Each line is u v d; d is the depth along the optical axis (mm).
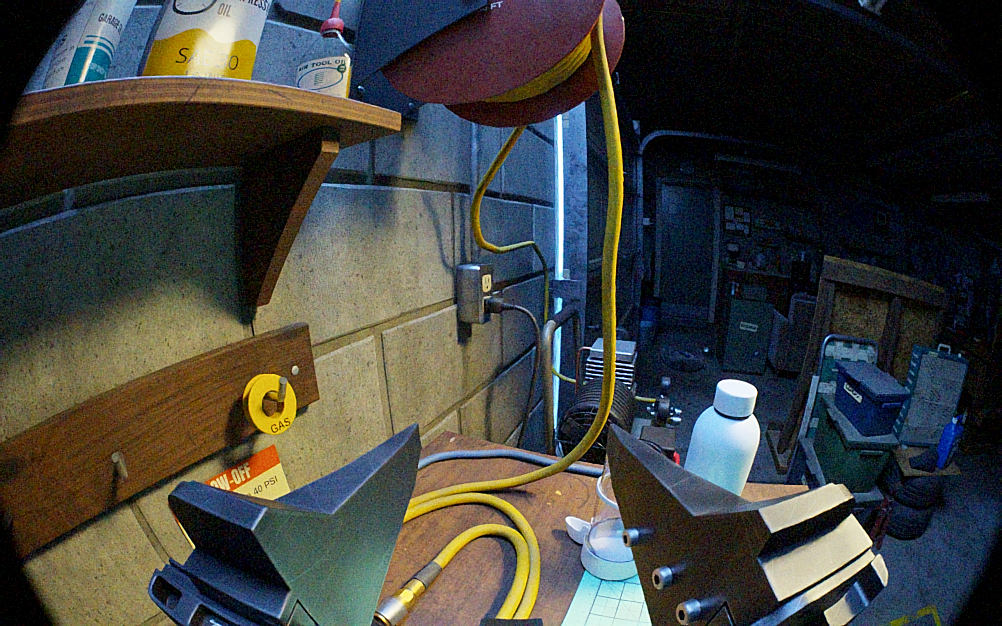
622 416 731
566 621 273
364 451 496
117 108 64
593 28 278
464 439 623
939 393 745
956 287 2178
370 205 460
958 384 646
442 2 297
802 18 877
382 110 244
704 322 5114
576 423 744
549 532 407
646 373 3290
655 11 1361
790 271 4088
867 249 3456
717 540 55
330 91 225
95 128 62
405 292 554
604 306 369
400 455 102
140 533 166
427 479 511
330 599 60
